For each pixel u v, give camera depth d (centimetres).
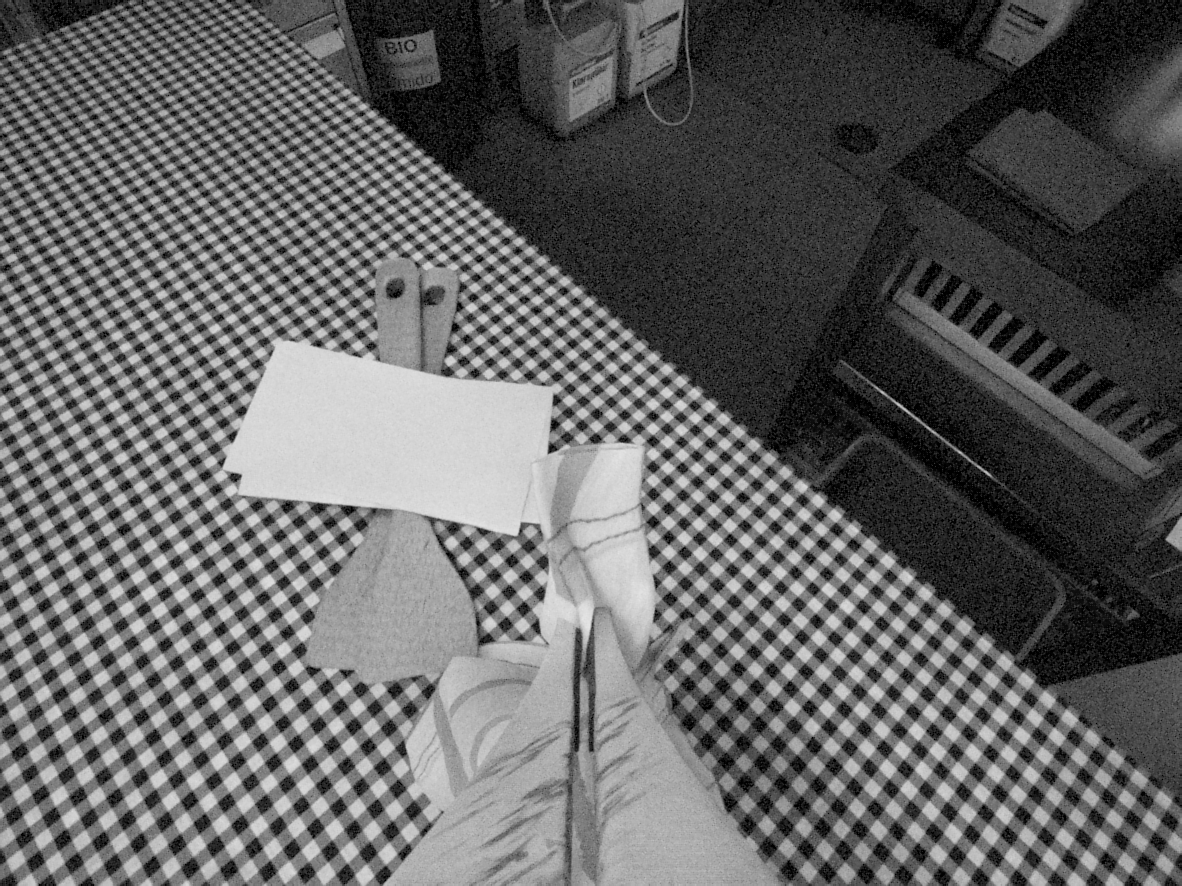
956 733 43.0
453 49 163.4
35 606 45.6
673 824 9.6
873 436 93.4
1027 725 43.3
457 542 48.3
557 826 9.6
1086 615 101.0
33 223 61.8
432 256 60.9
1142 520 83.9
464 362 55.6
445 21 156.3
